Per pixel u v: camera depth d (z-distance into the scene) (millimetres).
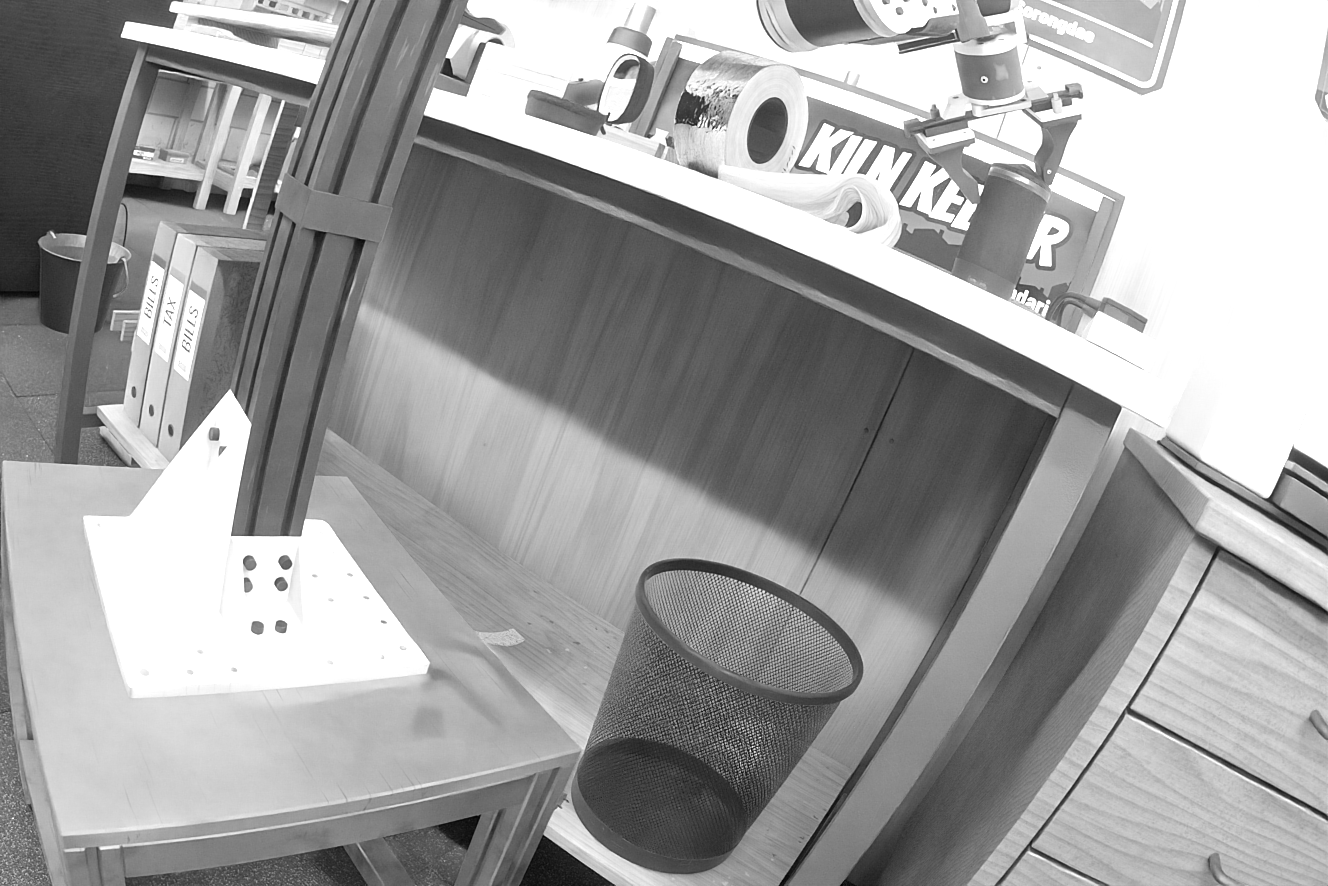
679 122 772
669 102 1121
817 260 616
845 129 1010
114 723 432
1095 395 521
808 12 440
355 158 499
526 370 1433
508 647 1178
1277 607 419
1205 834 441
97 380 1844
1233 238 891
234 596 550
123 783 393
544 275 1403
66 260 1892
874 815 615
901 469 1149
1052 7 973
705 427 1286
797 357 1209
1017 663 1012
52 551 547
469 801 563
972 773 845
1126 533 699
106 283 2033
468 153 761
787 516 1235
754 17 1190
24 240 1994
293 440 562
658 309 1308
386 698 589
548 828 862
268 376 527
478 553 1411
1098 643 586
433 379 1535
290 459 567
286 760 483
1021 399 552
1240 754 430
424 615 716
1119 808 475
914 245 982
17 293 2098
